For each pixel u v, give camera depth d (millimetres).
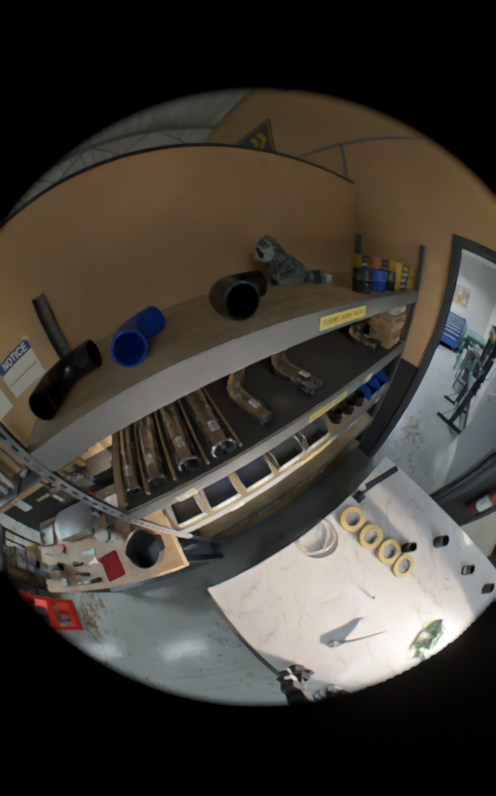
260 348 358
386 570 483
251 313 378
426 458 1584
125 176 186
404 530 605
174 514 702
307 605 449
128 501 434
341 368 791
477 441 856
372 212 614
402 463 1634
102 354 389
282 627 371
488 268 1213
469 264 1674
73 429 212
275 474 866
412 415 2065
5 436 104
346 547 635
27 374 336
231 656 428
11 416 310
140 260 445
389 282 564
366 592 429
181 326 406
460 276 2115
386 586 417
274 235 635
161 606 783
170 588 954
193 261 555
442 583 271
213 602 485
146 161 177
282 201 527
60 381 245
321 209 620
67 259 267
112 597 698
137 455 561
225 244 571
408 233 537
